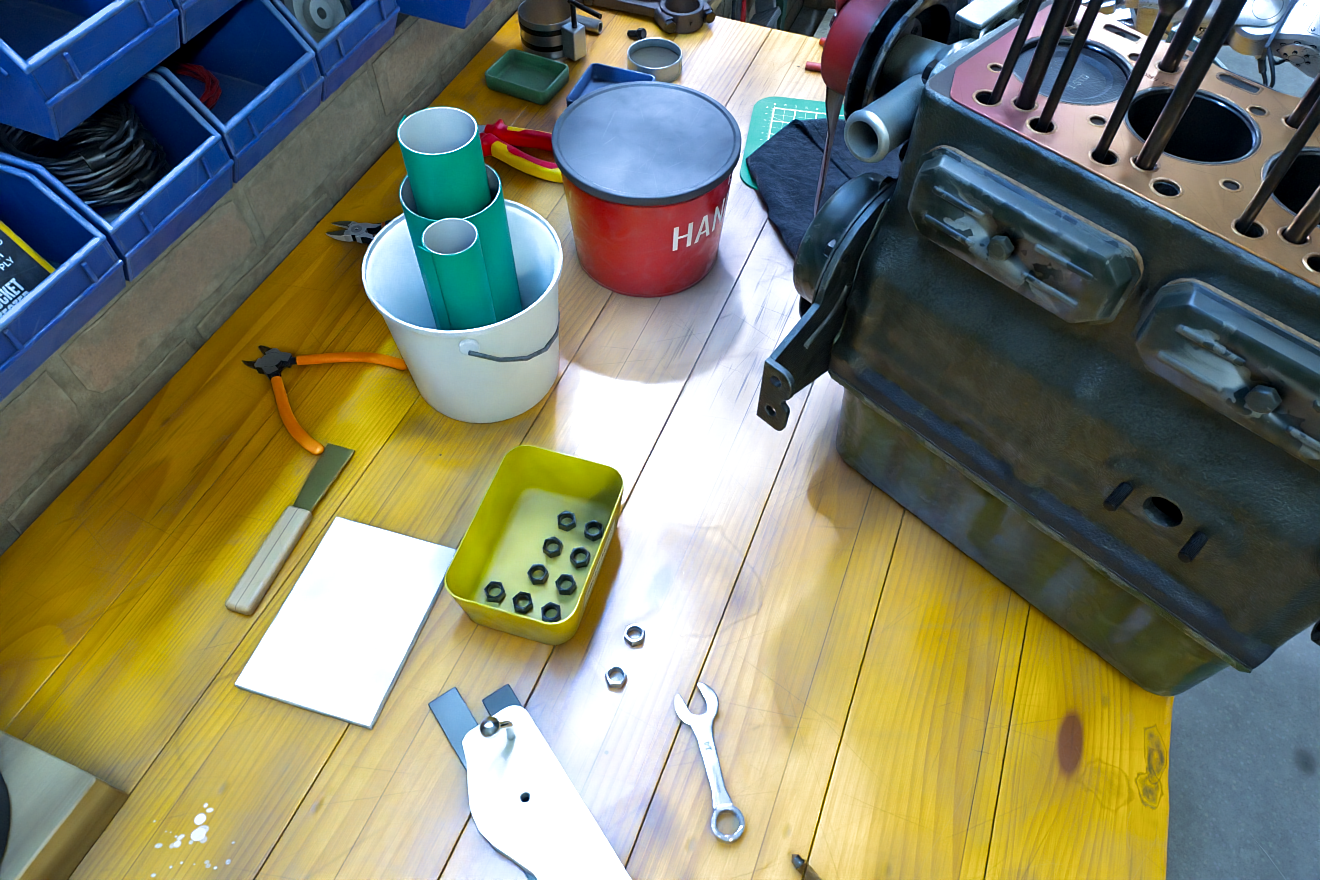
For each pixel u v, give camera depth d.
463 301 0.678
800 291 0.625
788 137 1.031
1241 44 0.930
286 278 0.897
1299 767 1.501
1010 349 0.542
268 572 0.695
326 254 0.918
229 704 0.645
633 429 0.793
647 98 0.857
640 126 0.831
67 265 0.488
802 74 1.119
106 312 0.742
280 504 0.743
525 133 1.010
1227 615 0.532
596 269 0.879
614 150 0.810
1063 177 0.467
